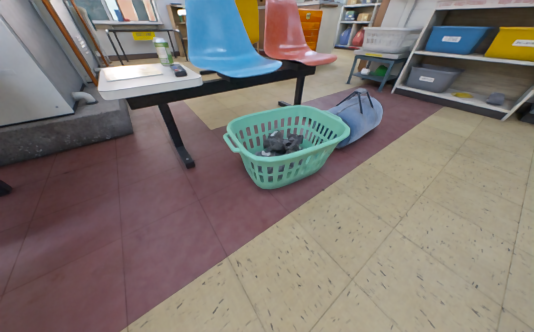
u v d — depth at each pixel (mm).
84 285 518
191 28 906
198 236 640
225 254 591
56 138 998
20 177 871
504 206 760
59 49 1268
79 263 565
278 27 1217
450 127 1342
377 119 1154
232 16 1008
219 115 1474
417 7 1841
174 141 990
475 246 621
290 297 500
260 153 914
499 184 865
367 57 1988
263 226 674
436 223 691
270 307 482
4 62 792
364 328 451
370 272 552
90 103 1144
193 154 1036
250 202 763
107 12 3100
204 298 496
